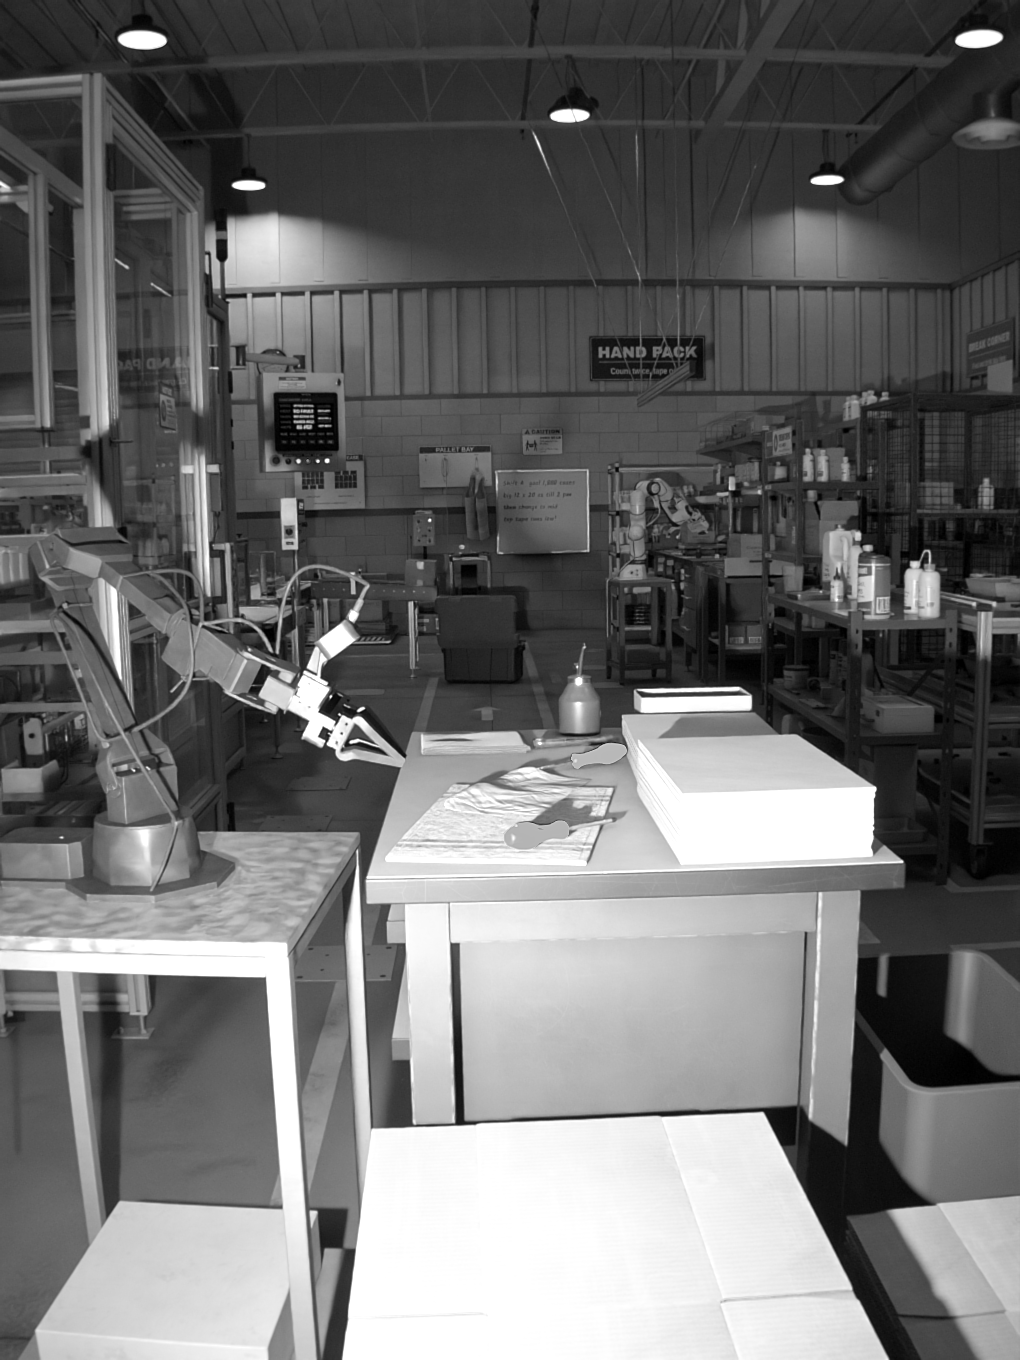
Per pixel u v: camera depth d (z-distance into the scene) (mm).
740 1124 1308
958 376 12638
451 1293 1020
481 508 12768
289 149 12394
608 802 1675
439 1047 1424
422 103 12350
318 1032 3066
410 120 12373
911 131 10259
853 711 4032
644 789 1663
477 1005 1475
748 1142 1268
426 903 1363
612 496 12956
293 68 12259
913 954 1903
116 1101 2683
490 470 12876
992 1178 1473
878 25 11122
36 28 10733
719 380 12806
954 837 4713
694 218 12560
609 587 9203
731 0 10306
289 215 12491
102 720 1541
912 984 1907
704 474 12938
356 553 12996
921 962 1903
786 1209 1136
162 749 1575
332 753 6660
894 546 6995
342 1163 2422
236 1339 1489
